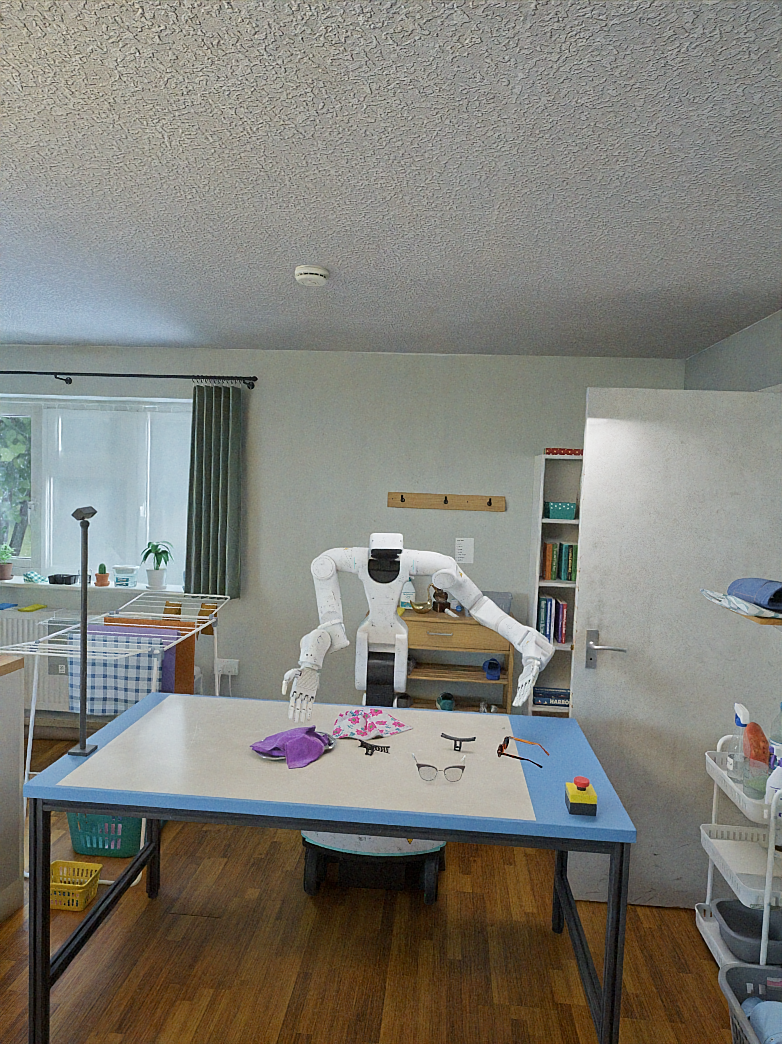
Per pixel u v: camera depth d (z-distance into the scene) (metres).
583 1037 1.951
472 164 1.522
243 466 3.939
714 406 2.439
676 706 2.514
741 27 1.040
